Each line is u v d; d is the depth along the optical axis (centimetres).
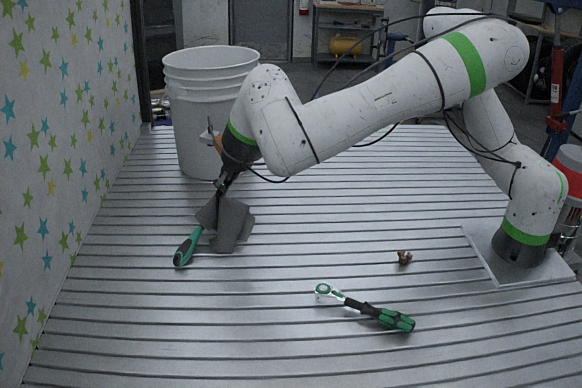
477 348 76.1
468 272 96.0
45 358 70.4
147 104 159.8
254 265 98.0
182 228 109.6
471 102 92.5
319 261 99.7
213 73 112.2
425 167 142.6
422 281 93.7
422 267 97.9
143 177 132.7
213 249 101.7
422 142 160.3
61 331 76.8
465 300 88.0
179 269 95.9
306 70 552.8
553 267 94.1
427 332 80.5
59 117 88.9
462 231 109.8
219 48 136.0
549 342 76.2
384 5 548.3
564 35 429.6
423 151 154.1
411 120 407.2
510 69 66.2
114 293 88.7
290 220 114.0
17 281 68.4
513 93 517.7
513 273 92.9
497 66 65.3
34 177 77.3
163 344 76.8
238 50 134.5
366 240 107.2
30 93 74.4
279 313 85.3
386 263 100.3
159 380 69.5
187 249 97.3
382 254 102.2
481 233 107.1
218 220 102.1
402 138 162.8
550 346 74.7
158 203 119.5
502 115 94.5
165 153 147.8
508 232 95.8
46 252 81.6
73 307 82.9
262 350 76.9
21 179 71.9
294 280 95.2
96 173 113.9
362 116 67.9
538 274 92.2
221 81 114.1
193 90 114.9
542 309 84.0
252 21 563.5
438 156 150.6
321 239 107.1
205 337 79.0
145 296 87.7
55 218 86.9
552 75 231.9
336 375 73.4
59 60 86.9
